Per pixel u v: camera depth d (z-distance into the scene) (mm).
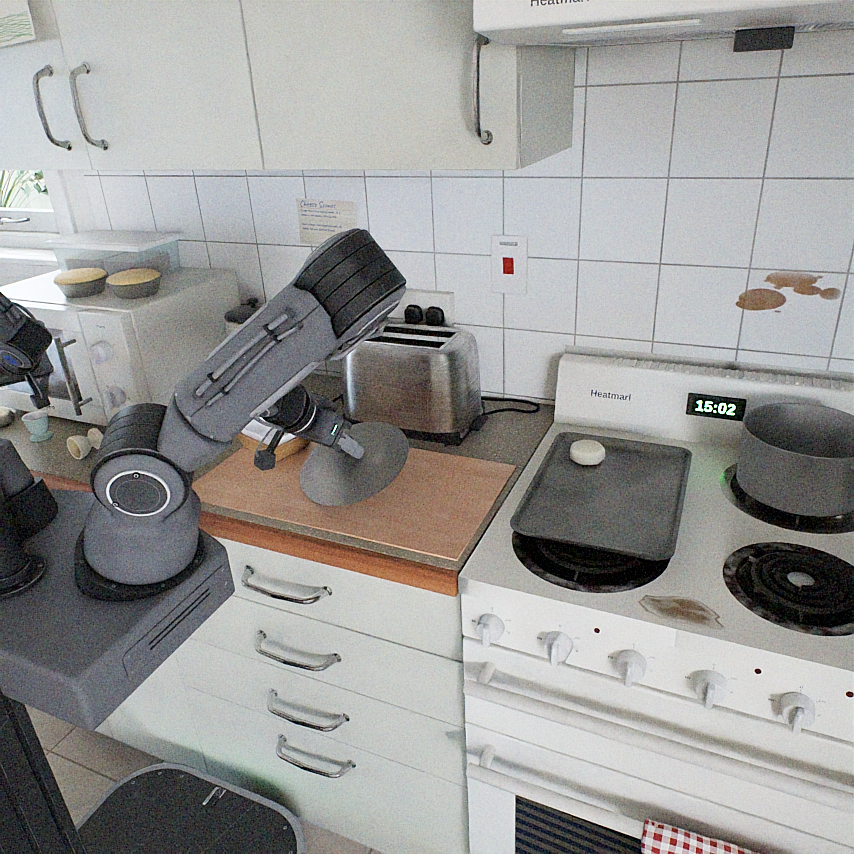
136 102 1240
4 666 810
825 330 1237
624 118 1227
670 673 930
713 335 1319
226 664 1396
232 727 1487
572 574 1049
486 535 1094
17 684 816
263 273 1687
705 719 933
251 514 1191
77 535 1011
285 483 1271
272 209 1601
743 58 1121
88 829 1389
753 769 869
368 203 1496
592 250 1345
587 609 937
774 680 869
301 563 1175
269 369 749
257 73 1122
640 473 1208
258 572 1232
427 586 1042
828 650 847
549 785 1115
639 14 717
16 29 1251
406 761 1286
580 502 1136
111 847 1354
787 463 1052
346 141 1109
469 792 1206
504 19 770
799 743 888
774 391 1251
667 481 1180
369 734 1298
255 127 1164
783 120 1134
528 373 1510
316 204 1546
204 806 1421
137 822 1397
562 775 1093
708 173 1209
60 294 1508
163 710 1579
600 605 938
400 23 1000
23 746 894
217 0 1098
